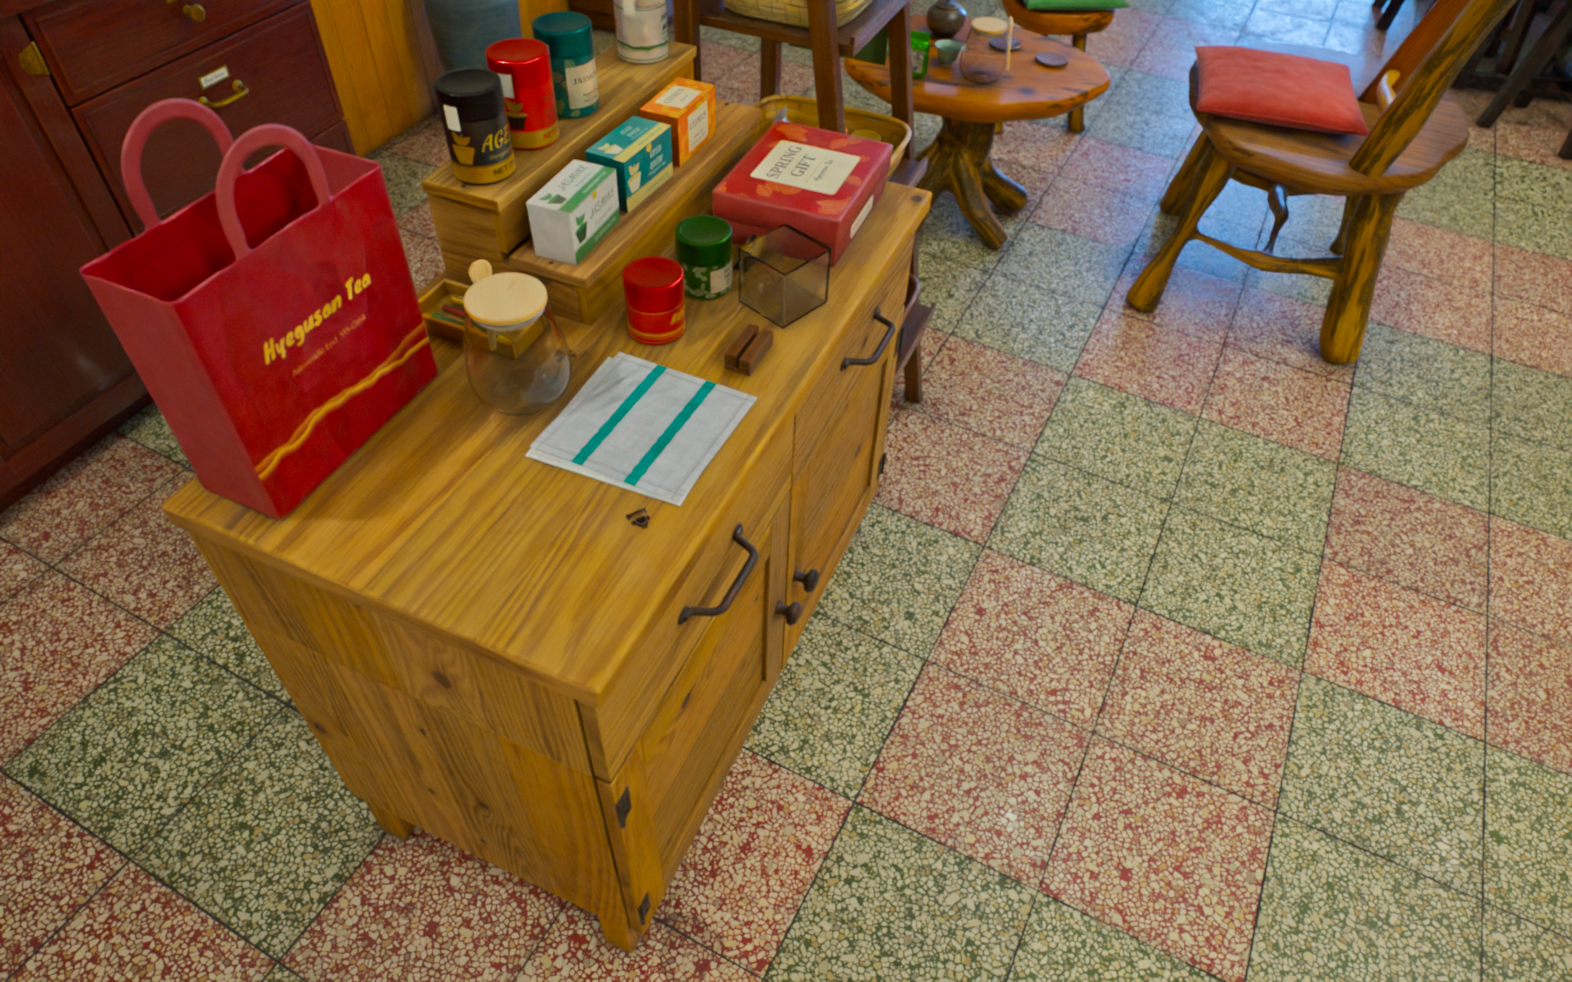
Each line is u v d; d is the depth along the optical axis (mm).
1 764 1509
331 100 2210
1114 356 2318
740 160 1399
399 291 980
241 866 1414
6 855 1412
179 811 1468
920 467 2037
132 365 1962
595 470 984
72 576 1766
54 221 1728
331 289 894
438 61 3014
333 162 928
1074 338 2361
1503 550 1930
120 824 1450
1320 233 2741
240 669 1644
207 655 1660
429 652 919
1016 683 1680
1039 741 1604
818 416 1255
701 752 1269
